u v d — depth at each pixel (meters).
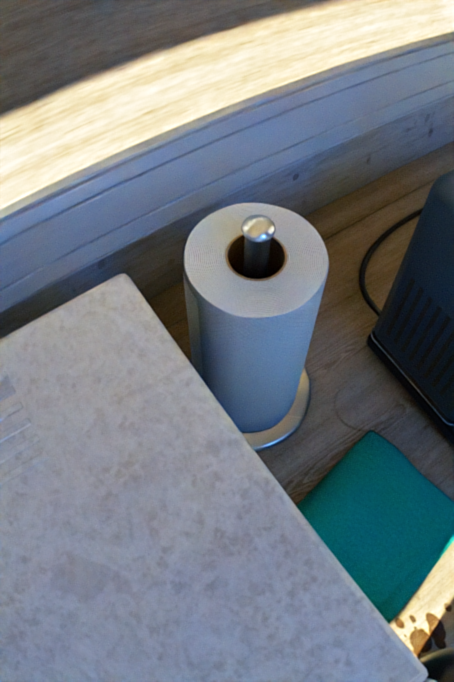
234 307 0.393
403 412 0.607
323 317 0.669
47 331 0.349
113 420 0.320
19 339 0.346
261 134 0.495
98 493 0.297
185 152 0.455
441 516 0.540
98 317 0.356
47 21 0.125
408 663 0.249
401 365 0.605
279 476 0.567
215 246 0.421
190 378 0.336
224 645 0.256
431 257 0.467
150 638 0.256
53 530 0.284
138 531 0.287
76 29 0.122
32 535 0.282
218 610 0.266
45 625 0.255
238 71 0.133
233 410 0.532
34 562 0.274
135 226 0.487
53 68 0.113
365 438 0.580
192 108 0.134
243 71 0.134
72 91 0.110
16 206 0.394
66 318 0.355
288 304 0.396
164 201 0.485
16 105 0.106
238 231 0.429
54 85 0.109
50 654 0.246
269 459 0.577
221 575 0.276
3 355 0.339
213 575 0.276
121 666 0.247
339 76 0.497
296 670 0.249
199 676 0.246
